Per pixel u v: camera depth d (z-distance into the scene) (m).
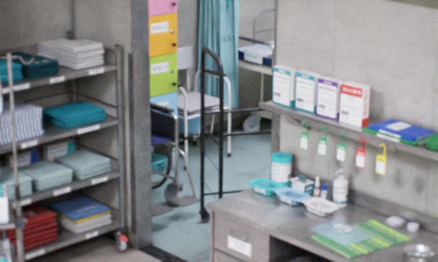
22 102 5.978
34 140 5.827
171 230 6.806
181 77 8.381
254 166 8.032
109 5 6.186
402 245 4.563
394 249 4.521
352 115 4.725
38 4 6.291
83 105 6.275
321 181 5.164
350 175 5.032
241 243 4.948
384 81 4.752
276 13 5.166
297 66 5.141
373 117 4.846
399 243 4.584
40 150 6.491
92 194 6.756
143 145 6.334
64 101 6.602
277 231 4.703
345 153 5.025
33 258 6.368
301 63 5.116
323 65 5.011
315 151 5.173
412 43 4.589
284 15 5.133
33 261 6.326
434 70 4.532
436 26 4.475
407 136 4.468
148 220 6.514
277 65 5.243
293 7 5.077
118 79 6.145
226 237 5.022
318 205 4.986
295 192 5.089
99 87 6.442
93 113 6.157
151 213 6.518
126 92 6.244
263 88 9.115
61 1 6.405
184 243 6.605
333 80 4.777
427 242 4.597
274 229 4.725
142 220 6.477
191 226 6.873
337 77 4.960
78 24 6.466
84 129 6.056
